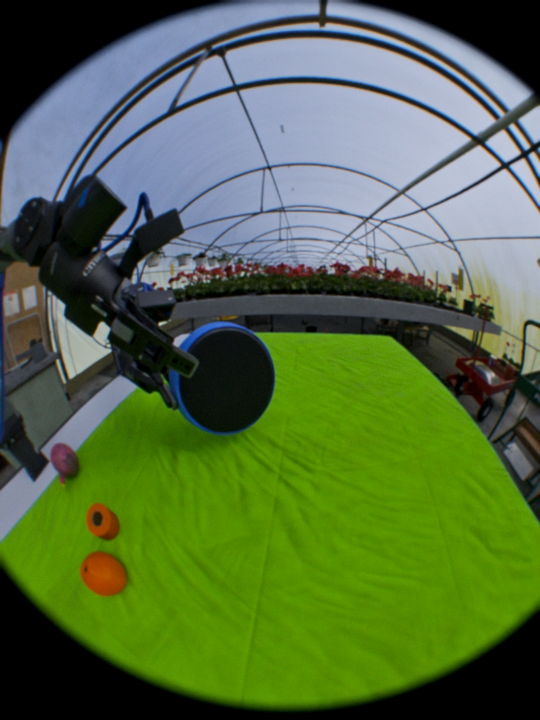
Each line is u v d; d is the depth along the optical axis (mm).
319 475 238
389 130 491
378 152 1003
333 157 1467
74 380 1288
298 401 419
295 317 4837
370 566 78
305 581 73
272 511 180
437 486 160
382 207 1574
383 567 70
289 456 276
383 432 308
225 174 1742
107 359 2169
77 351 1388
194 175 1408
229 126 631
